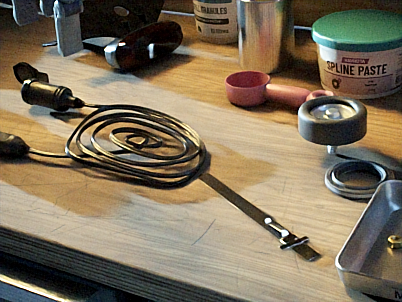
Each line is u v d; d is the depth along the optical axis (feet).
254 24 2.838
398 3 3.053
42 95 2.719
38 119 2.716
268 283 1.823
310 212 2.075
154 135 2.442
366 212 1.927
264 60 2.893
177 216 2.105
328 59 2.654
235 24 3.197
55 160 2.439
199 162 2.328
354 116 2.220
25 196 2.258
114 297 2.045
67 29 2.129
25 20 2.298
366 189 2.113
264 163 2.326
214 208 2.127
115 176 2.322
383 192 2.036
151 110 2.571
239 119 2.600
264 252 1.932
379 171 2.190
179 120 2.510
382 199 2.028
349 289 1.783
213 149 2.427
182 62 3.088
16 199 2.246
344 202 2.106
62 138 2.572
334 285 1.799
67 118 2.706
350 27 2.687
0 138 2.463
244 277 1.850
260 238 1.986
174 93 2.827
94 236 2.049
